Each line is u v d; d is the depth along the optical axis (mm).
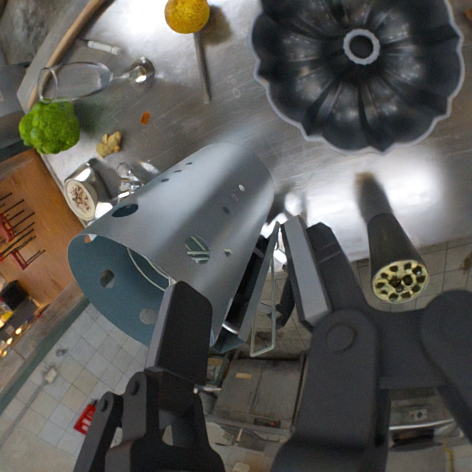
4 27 1085
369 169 352
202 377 75
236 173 324
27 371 1231
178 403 63
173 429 63
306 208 431
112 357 1944
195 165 307
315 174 390
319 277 51
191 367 73
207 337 88
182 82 368
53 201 2132
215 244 227
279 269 535
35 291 4641
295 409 1653
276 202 445
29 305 4936
